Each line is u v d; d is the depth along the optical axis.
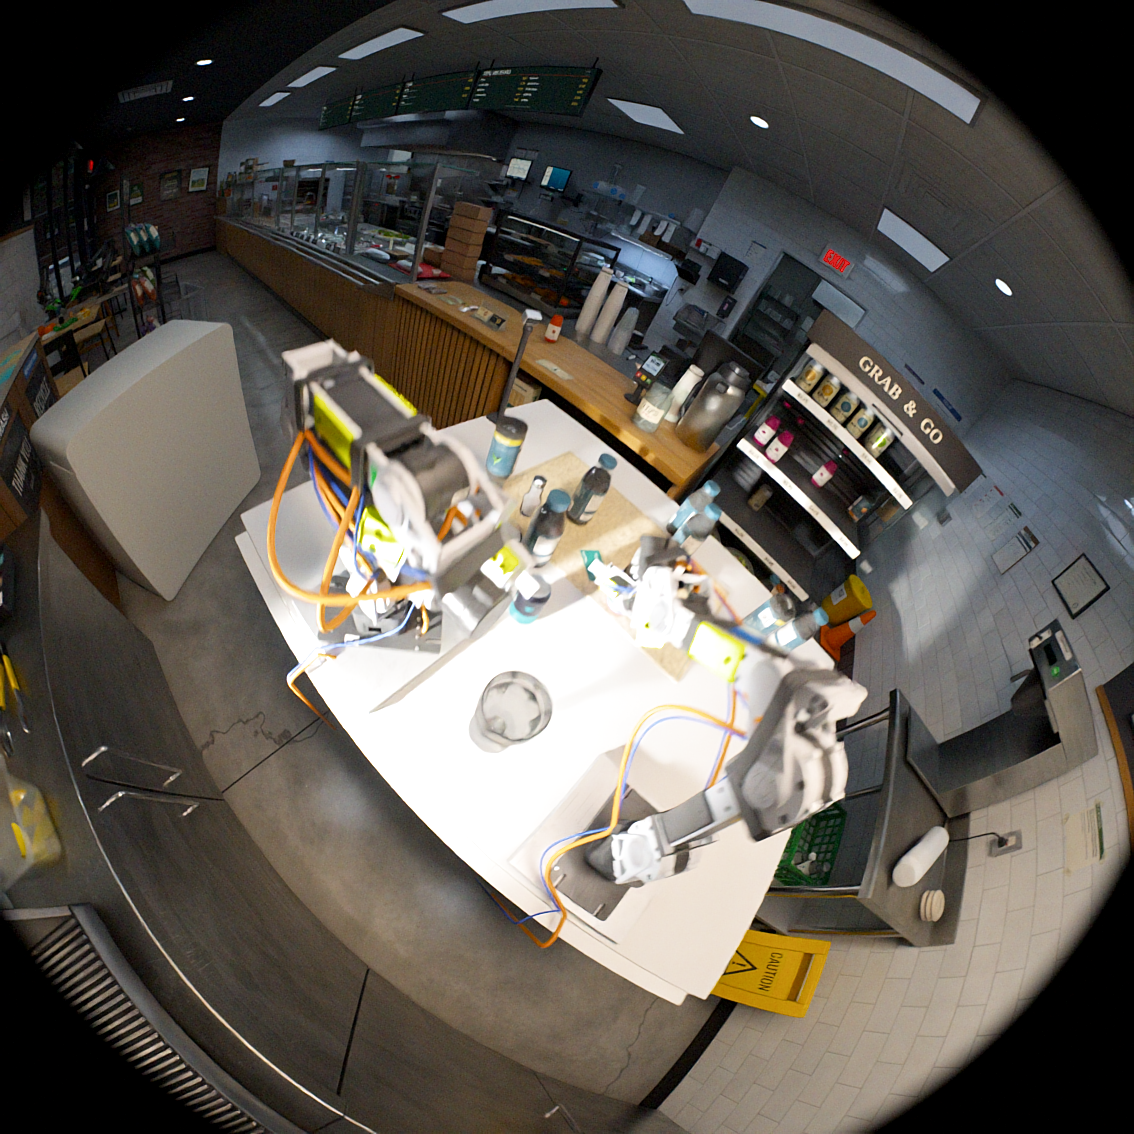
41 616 0.263
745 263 2.694
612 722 0.643
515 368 0.918
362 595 0.279
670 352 1.744
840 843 1.111
